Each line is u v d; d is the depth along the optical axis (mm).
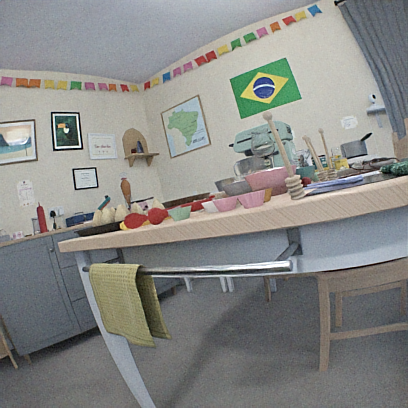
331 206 249
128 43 2018
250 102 2212
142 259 519
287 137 1262
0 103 1559
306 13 1672
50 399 824
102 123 2463
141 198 2733
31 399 822
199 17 1832
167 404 823
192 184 2728
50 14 1229
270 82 2065
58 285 1446
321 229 310
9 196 1628
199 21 1899
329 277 760
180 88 2632
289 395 715
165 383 996
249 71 2156
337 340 966
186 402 826
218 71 2340
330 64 1707
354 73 1596
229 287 2065
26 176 1773
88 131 2319
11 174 1659
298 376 820
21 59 1559
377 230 263
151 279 405
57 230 1515
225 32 2155
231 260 396
